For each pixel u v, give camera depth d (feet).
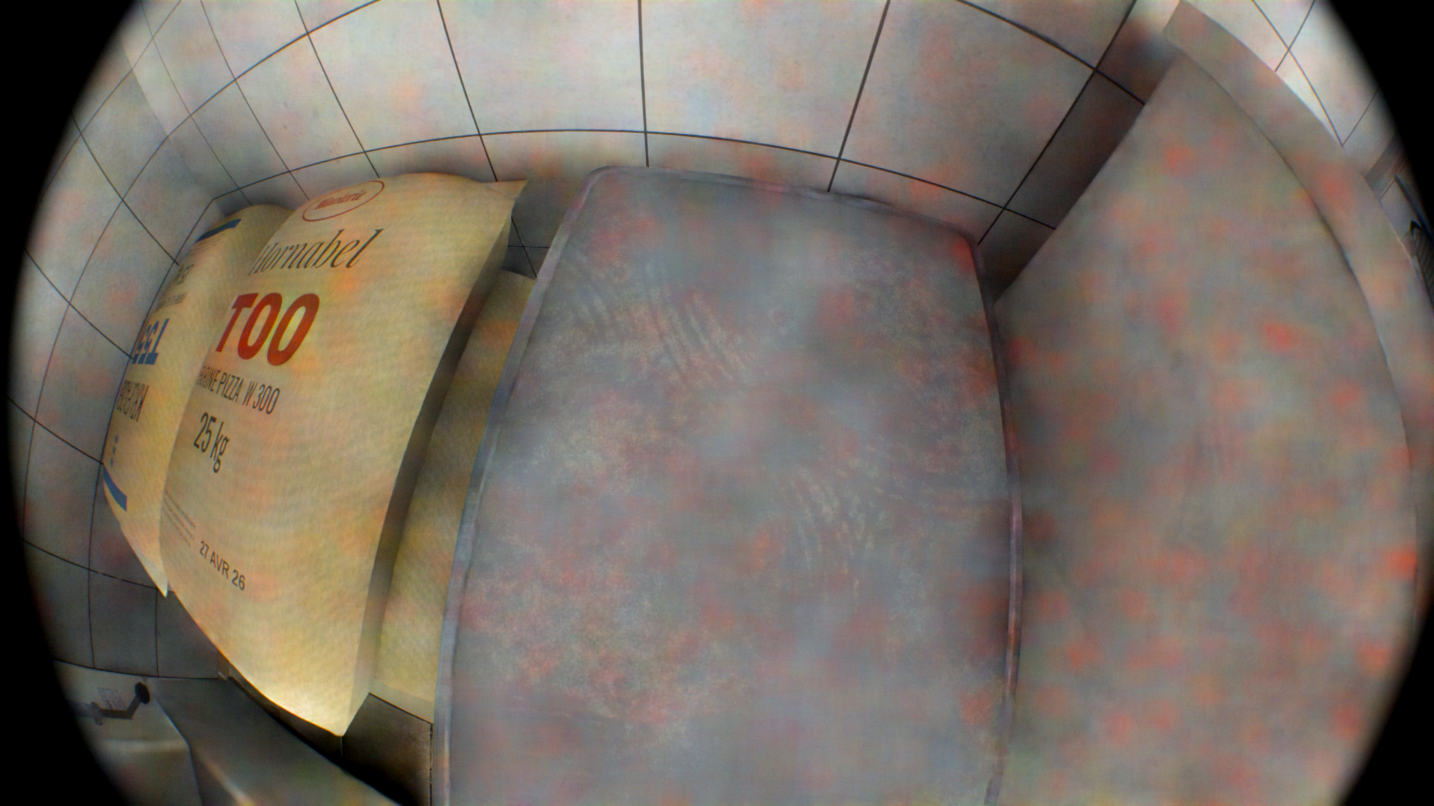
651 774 0.680
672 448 0.934
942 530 0.912
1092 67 0.715
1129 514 0.742
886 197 1.420
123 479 0.485
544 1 0.816
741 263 1.132
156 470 0.636
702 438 0.948
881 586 0.859
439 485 1.278
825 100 1.106
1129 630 0.647
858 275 1.154
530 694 0.717
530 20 0.869
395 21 0.750
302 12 0.543
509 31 0.894
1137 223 0.733
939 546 0.898
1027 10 0.653
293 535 0.659
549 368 0.978
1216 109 0.373
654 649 0.781
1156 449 0.686
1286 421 0.331
